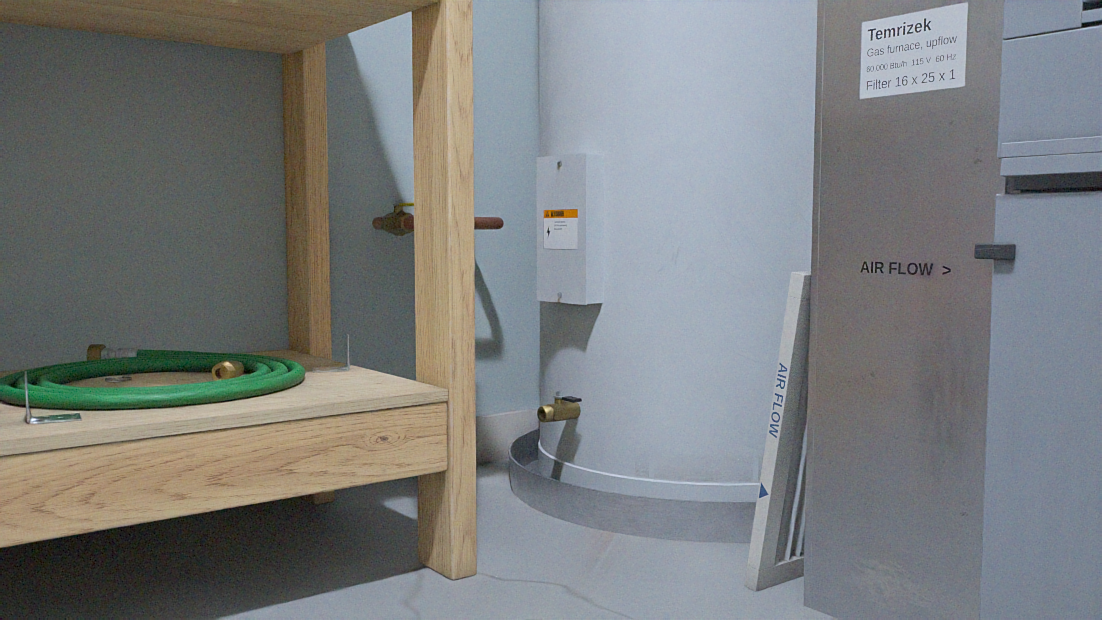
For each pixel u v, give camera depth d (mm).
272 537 1419
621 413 1476
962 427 989
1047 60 816
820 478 1132
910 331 1030
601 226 1469
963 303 981
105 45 1430
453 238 1206
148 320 1493
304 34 1393
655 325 1439
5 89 1358
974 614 990
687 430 1438
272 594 1199
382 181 1710
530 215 1905
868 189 1061
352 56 1660
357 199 1684
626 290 1456
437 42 1199
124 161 1457
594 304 1493
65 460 966
